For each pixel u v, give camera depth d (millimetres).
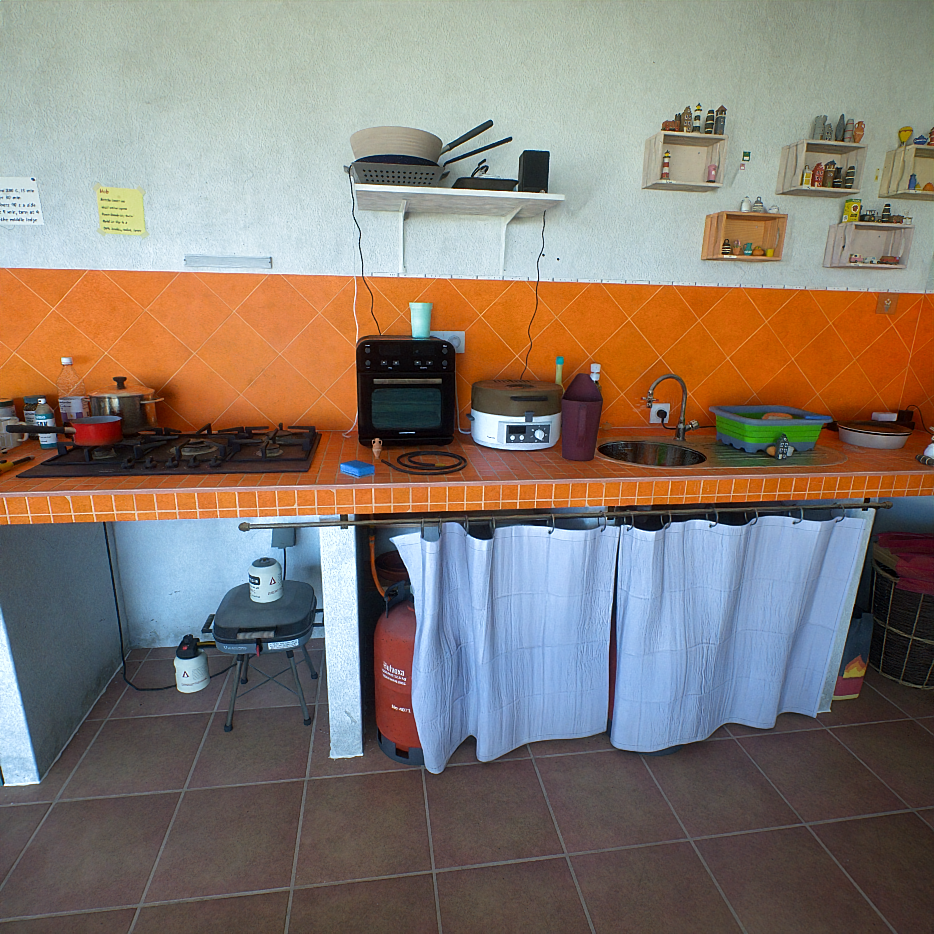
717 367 2496
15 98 1885
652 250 2328
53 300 2054
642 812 1717
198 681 2044
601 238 2286
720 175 2164
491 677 1787
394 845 1595
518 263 2266
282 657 2430
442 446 2107
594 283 2320
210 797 1735
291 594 2046
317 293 2178
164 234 2058
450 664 1776
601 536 1769
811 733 2052
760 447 2118
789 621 1948
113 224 2025
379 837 1618
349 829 1641
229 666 2349
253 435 2176
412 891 1470
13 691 1677
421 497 1684
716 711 2001
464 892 1470
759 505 2408
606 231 2282
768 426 2083
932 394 2519
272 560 2012
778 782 1835
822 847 1611
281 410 2275
